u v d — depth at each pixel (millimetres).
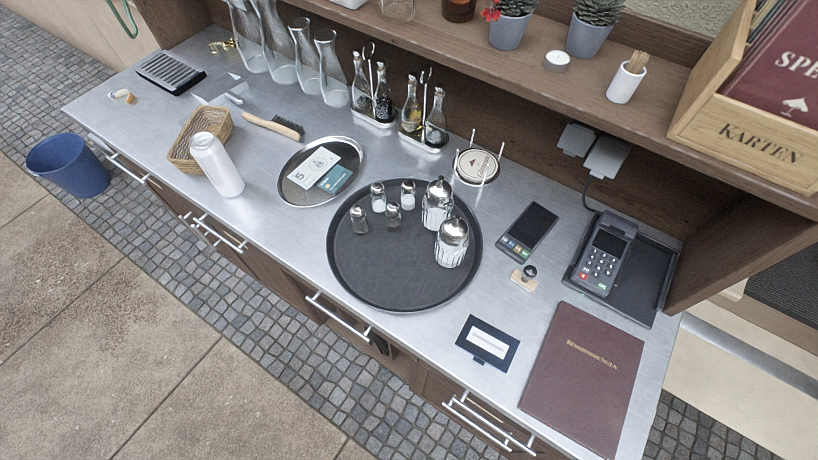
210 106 1002
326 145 1011
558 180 951
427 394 1290
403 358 1481
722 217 744
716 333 1657
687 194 775
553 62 583
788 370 1574
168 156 908
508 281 814
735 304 1736
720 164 495
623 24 615
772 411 1494
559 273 825
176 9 1194
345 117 1075
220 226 1103
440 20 666
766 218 594
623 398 672
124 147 1008
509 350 721
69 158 2006
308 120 1068
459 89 916
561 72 593
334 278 813
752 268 578
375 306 757
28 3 2611
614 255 796
